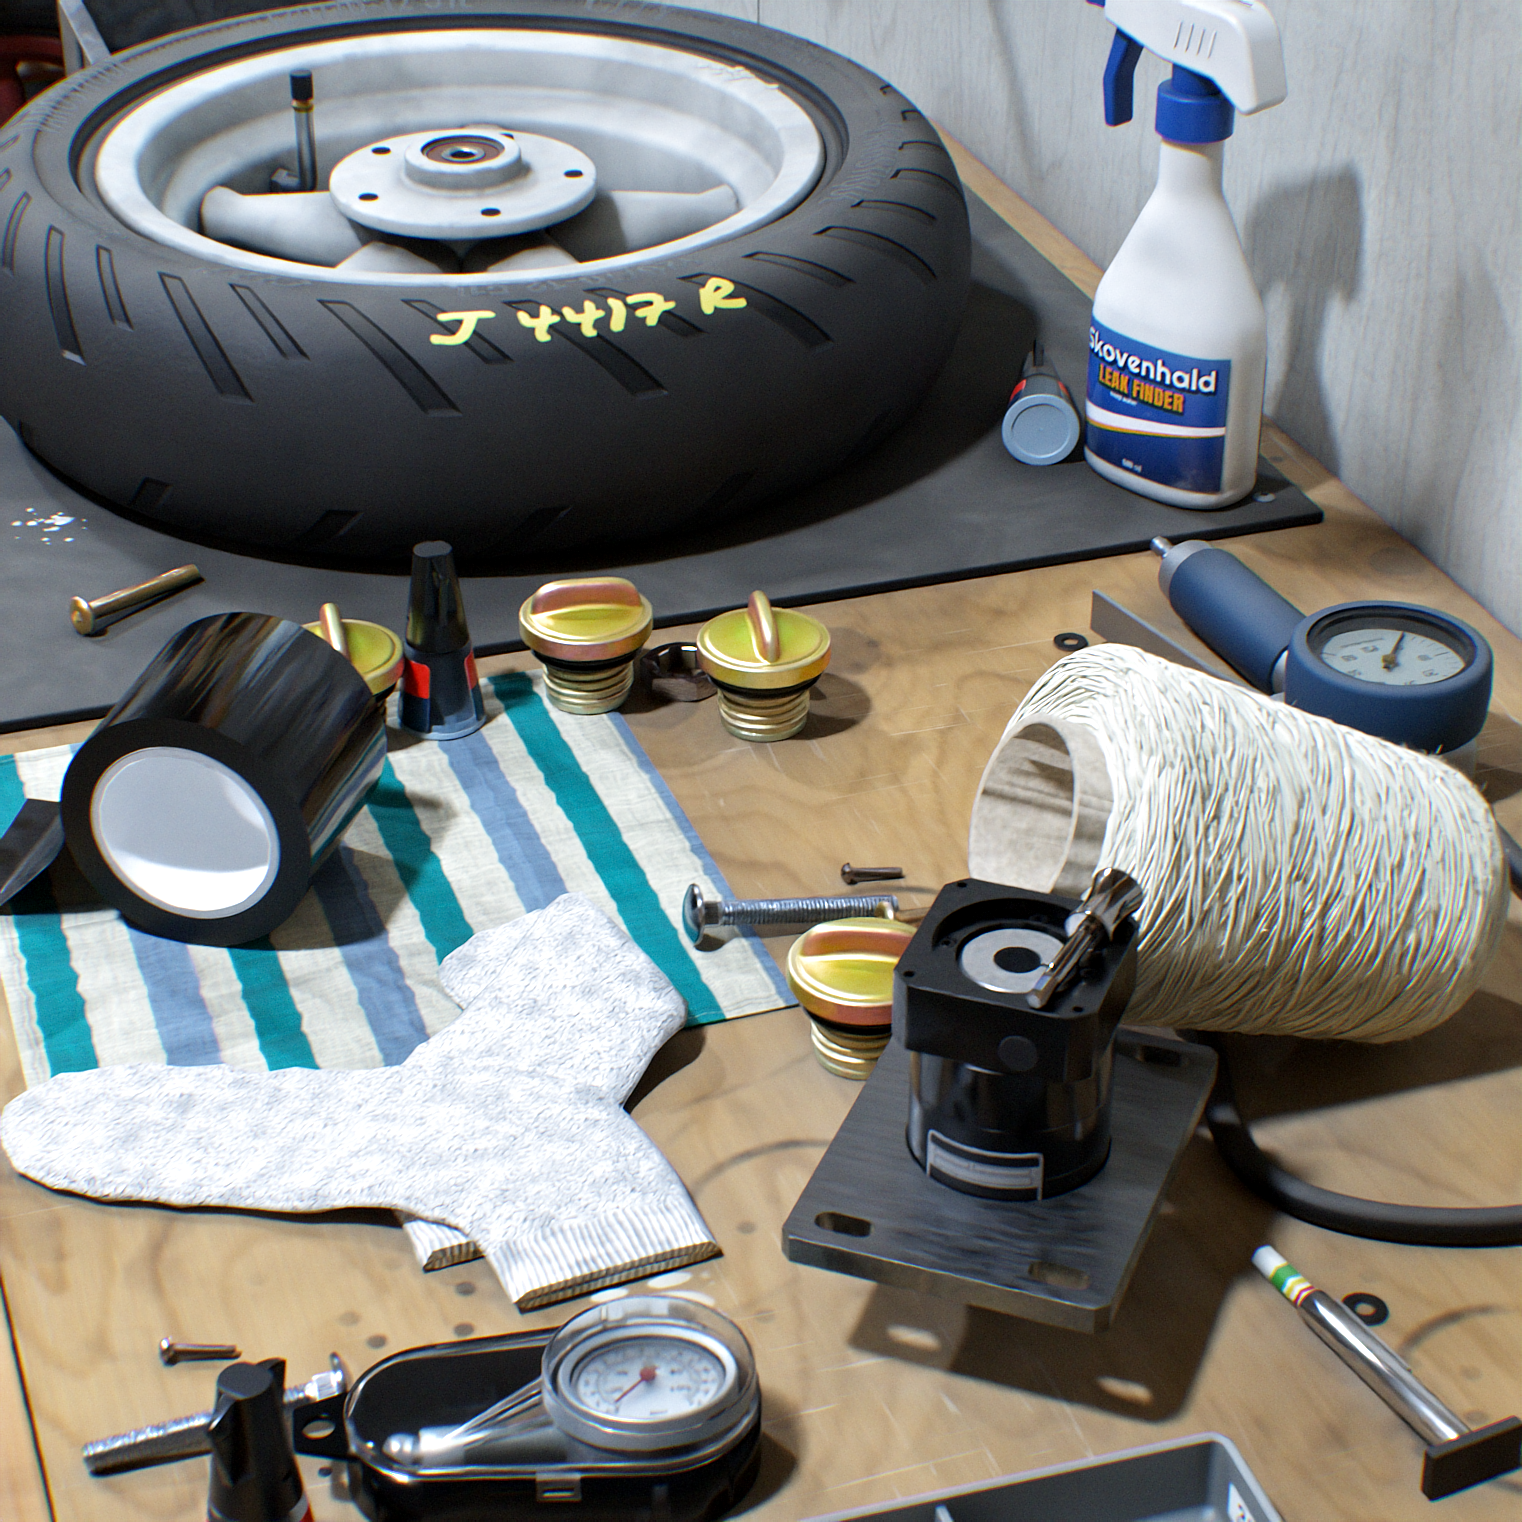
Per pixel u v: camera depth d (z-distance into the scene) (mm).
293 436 1333
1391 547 1420
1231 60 1337
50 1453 932
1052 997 918
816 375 1383
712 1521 909
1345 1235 1017
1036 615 1365
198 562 1391
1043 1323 981
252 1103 1058
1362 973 1040
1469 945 1053
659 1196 1013
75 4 2405
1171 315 1396
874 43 1962
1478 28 1306
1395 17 1367
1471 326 1350
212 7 2599
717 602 1361
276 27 1637
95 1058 1092
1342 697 1200
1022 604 1374
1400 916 1037
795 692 1261
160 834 1165
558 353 1327
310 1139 1040
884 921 1100
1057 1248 931
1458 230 1347
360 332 1324
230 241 1558
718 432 1361
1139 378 1418
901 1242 934
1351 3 1401
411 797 1236
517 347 1324
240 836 1183
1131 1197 951
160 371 1346
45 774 1251
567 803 1233
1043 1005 911
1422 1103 1076
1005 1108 933
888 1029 1070
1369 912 1032
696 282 1355
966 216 1510
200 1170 1030
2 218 1425
